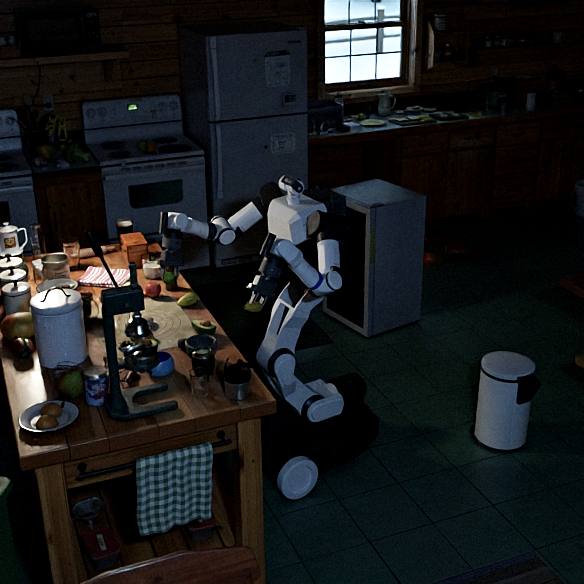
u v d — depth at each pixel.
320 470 4.010
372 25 7.159
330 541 3.640
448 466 4.121
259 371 5.020
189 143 6.373
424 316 5.671
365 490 3.960
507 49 7.416
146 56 6.451
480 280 6.213
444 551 3.571
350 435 4.078
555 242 6.905
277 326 3.937
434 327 5.517
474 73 7.582
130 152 6.097
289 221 3.619
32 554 3.598
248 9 6.615
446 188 7.156
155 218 6.195
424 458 4.186
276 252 3.292
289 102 6.157
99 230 6.064
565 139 7.443
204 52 5.864
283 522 3.760
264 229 6.471
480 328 5.492
